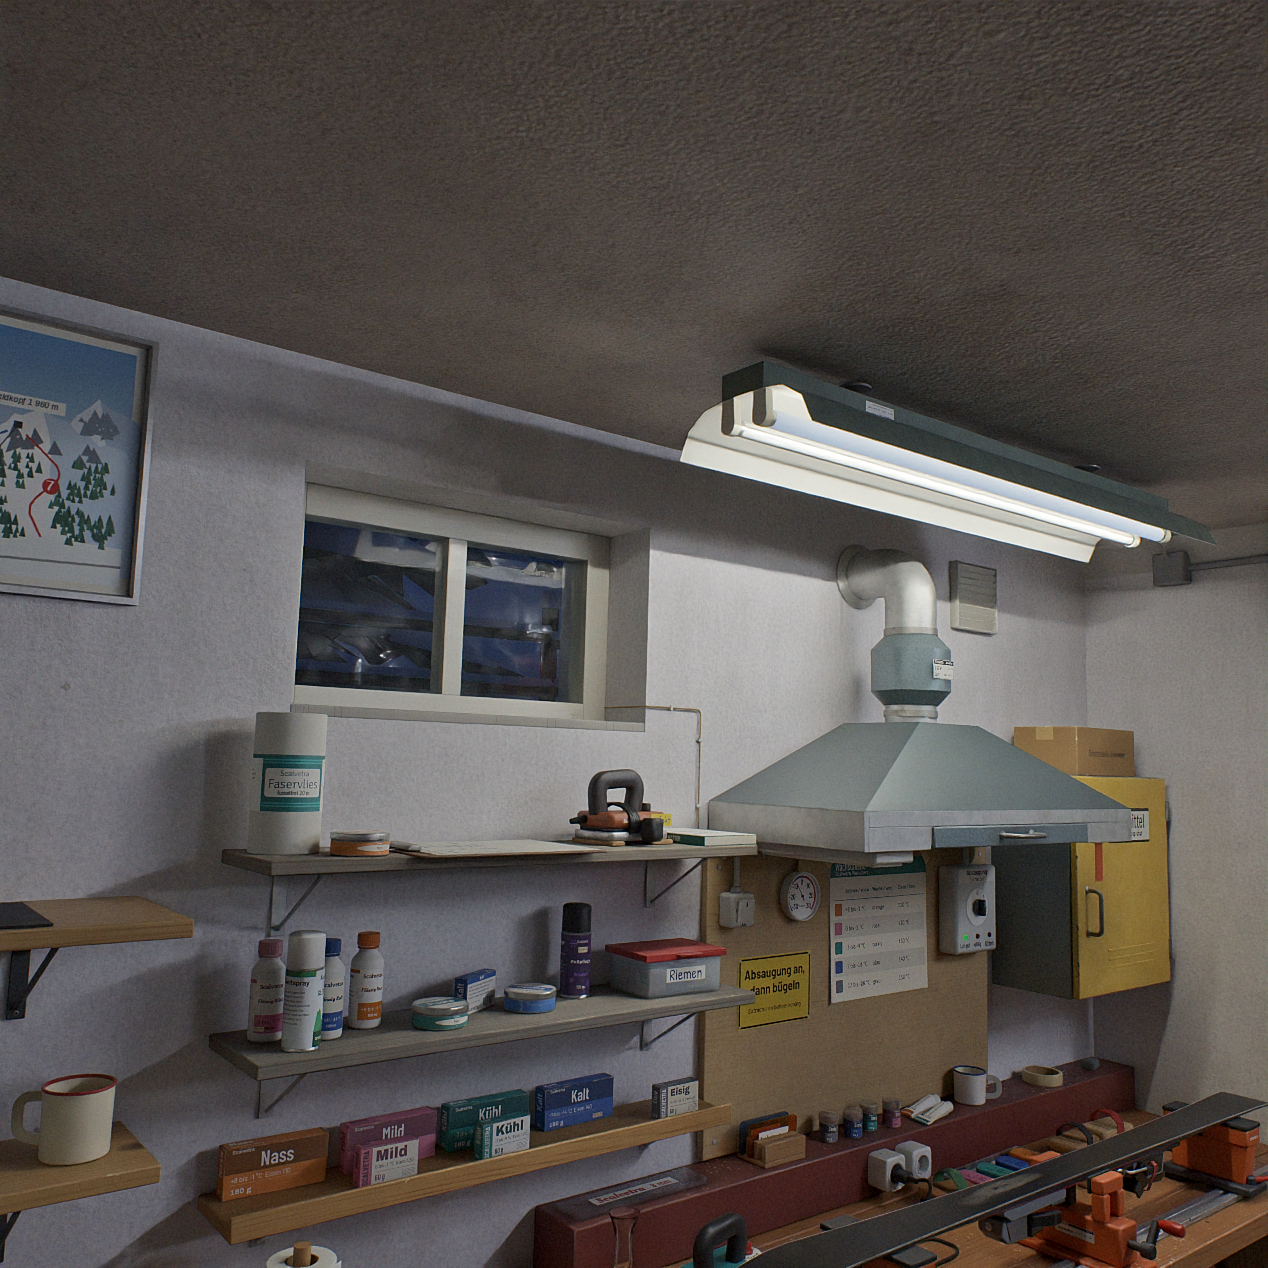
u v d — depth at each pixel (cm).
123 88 105.1
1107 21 91.9
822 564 246.0
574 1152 177.4
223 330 165.1
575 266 140.4
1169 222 125.0
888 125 107.7
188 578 160.5
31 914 130.5
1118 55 96.2
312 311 157.0
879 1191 224.1
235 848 161.8
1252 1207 223.0
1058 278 139.9
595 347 167.7
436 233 132.5
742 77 100.8
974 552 282.2
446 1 91.7
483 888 186.9
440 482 187.5
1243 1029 270.5
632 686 215.5
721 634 225.3
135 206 128.0
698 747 219.2
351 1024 162.4
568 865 197.9
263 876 164.0
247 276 146.0
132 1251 149.4
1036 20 92.0
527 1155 172.0
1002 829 212.1
